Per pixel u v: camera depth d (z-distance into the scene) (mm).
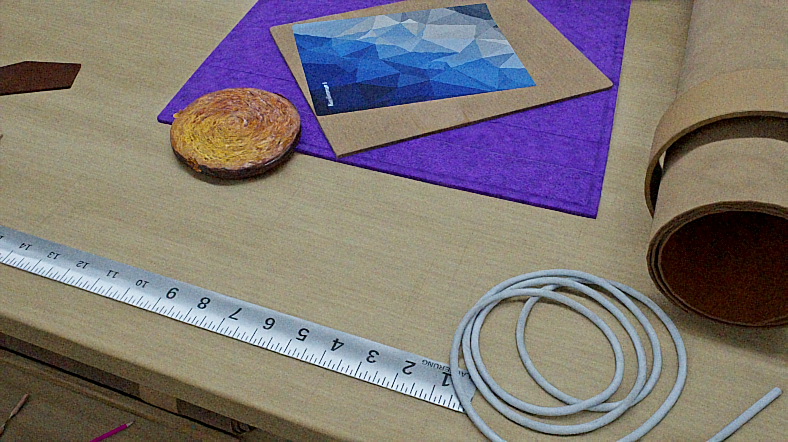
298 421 454
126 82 697
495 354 489
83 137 639
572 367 482
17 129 646
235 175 593
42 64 710
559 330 503
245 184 600
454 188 600
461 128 649
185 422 1191
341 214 578
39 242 550
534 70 706
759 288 510
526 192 592
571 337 499
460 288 528
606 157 624
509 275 537
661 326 507
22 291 520
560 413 451
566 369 481
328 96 672
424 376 474
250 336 494
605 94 687
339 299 519
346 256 547
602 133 647
